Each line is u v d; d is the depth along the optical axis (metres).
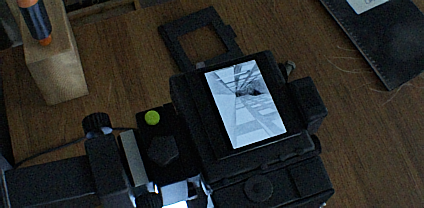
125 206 0.373
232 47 0.712
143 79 0.691
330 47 0.731
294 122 0.373
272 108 0.376
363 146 0.664
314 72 0.710
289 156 0.366
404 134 0.675
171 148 0.339
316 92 0.379
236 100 0.378
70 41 0.579
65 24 0.588
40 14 0.514
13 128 0.648
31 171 0.343
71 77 0.624
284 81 0.393
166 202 0.378
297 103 0.381
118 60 0.702
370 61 0.712
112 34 0.721
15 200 0.329
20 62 0.694
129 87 0.684
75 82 0.638
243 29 0.736
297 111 0.382
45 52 0.569
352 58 0.725
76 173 0.352
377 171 0.649
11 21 1.086
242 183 0.354
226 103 0.376
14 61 0.694
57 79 0.616
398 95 0.702
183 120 0.376
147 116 0.358
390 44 0.728
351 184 0.639
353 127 0.676
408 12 0.759
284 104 0.379
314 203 0.364
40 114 0.659
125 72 0.694
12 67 0.689
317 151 0.368
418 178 0.647
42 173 0.344
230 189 0.352
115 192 0.342
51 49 0.571
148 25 0.731
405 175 0.648
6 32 0.991
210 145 0.363
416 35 0.739
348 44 0.736
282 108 0.378
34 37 0.548
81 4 1.374
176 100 0.383
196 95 0.378
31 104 0.665
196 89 0.380
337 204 0.626
